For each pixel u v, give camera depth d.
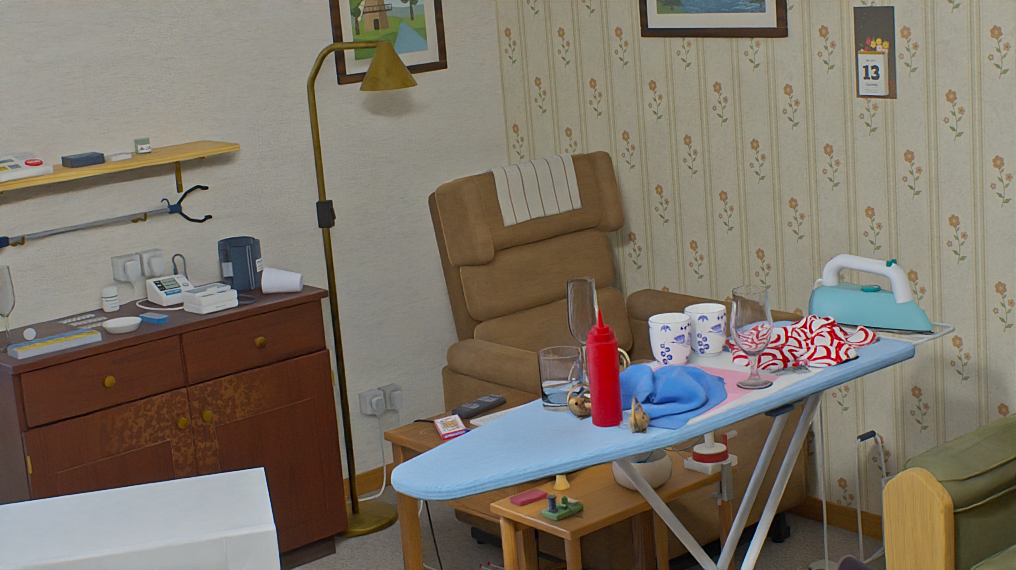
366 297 5.234
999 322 4.151
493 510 3.511
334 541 4.815
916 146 4.239
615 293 4.895
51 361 4.123
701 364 3.231
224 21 4.802
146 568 2.876
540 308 4.735
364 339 5.247
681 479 3.566
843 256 3.481
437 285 5.411
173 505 3.069
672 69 4.859
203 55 4.771
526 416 2.993
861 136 4.369
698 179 4.866
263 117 4.921
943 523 3.323
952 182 4.176
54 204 4.532
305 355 4.624
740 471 4.331
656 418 2.909
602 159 4.839
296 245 5.045
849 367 3.135
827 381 3.086
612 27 5.021
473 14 5.382
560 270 4.779
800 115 4.516
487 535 4.756
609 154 4.864
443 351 5.458
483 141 5.467
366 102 5.151
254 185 4.927
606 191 4.843
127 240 4.683
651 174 5.016
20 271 4.492
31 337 4.316
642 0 4.873
